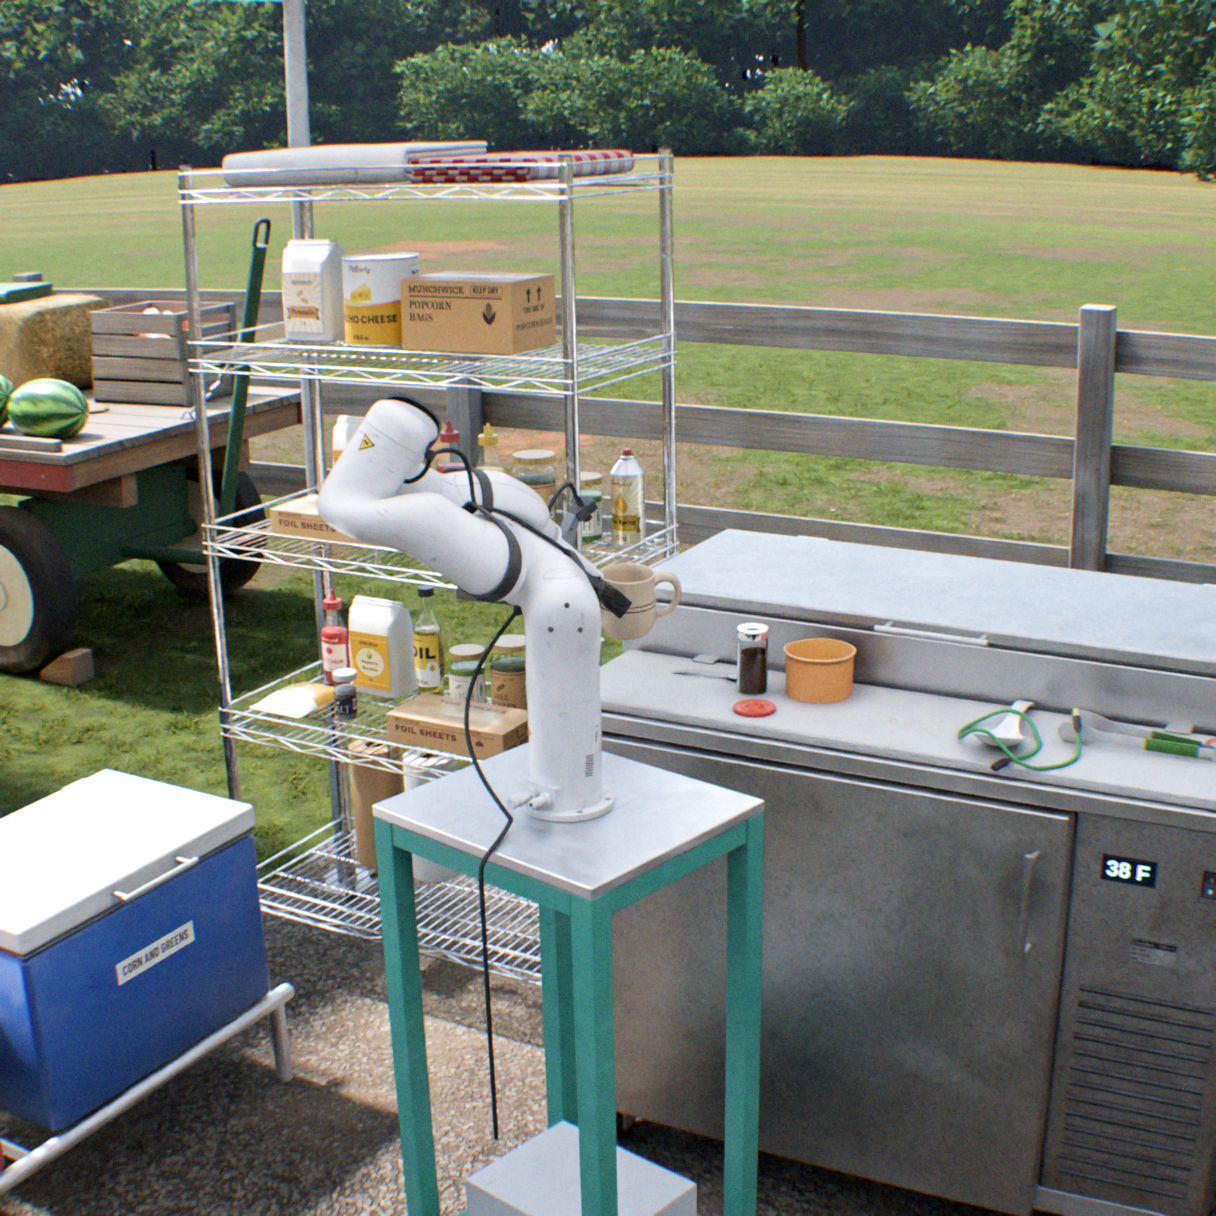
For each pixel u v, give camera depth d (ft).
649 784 7.612
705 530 19.853
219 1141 10.124
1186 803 7.596
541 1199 7.882
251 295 18.016
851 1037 8.737
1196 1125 8.027
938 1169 8.692
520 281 10.605
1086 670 8.569
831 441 18.779
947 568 9.909
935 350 17.903
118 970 9.322
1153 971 7.952
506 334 10.632
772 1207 9.429
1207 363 16.507
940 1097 8.569
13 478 17.784
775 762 8.607
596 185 10.715
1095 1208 8.445
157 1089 10.684
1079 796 7.809
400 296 11.132
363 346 11.202
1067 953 8.156
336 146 11.223
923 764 8.212
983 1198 8.604
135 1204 9.465
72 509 19.375
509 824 7.139
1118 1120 8.237
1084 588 9.458
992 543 18.176
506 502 7.768
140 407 19.922
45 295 21.721
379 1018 11.591
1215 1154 8.209
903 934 8.423
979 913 8.183
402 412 6.932
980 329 17.595
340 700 11.739
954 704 8.824
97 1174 9.744
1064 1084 8.350
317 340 11.531
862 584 9.621
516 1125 10.310
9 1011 8.867
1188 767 7.893
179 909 9.739
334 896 12.131
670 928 9.112
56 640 18.486
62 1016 8.956
